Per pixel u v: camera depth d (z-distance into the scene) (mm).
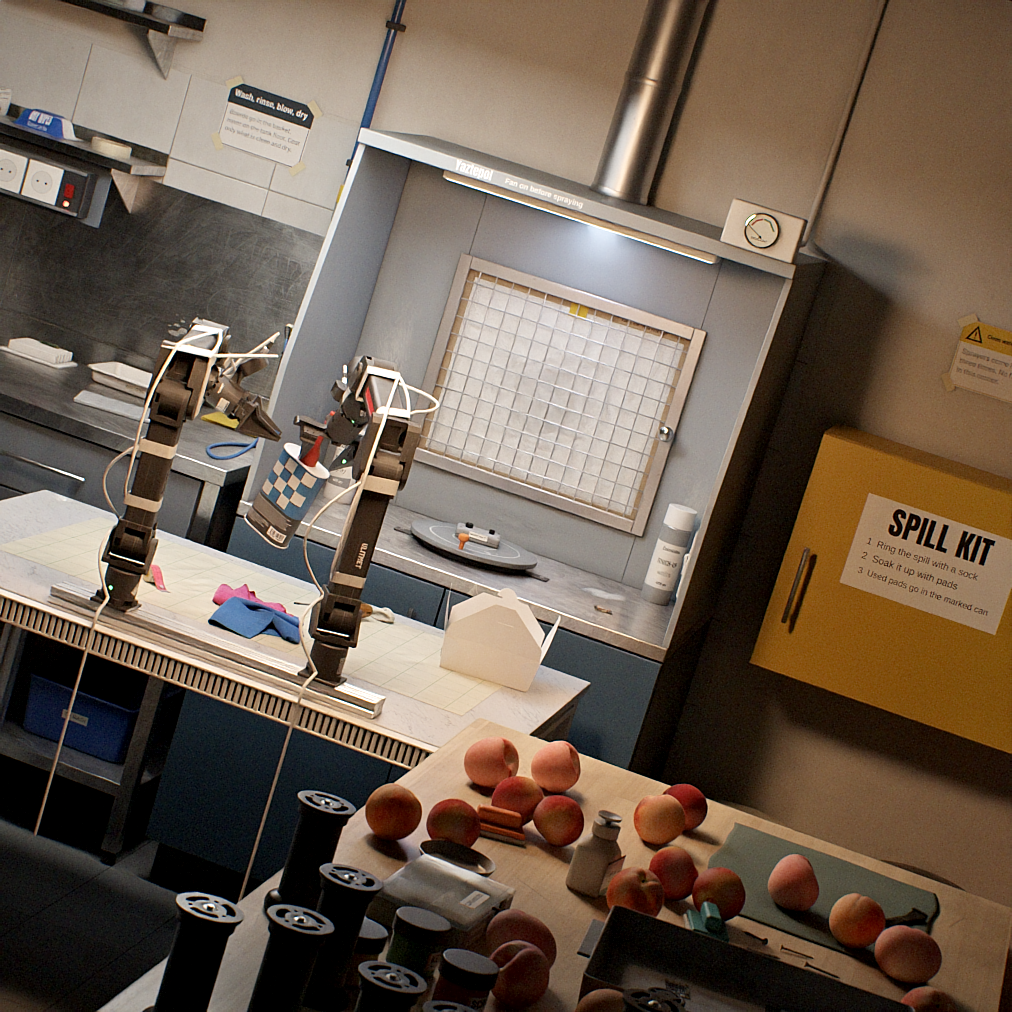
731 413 5661
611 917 3305
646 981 3243
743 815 4148
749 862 3893
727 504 5410
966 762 5784
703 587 5490
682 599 5229
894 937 3536
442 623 5338
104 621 4511
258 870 5488
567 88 5828
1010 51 5600
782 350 5451
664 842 3831
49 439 5499
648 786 4148
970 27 5614
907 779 5818
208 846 5508
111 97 6075
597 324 5716
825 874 3953
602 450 5744
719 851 3899
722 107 5753
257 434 4710
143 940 5235
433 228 5768
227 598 4852
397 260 5795
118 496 5477
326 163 5973
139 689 6031
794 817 5886
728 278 5631
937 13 5627
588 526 5760
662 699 5441
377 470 4378
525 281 5721
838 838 5868
